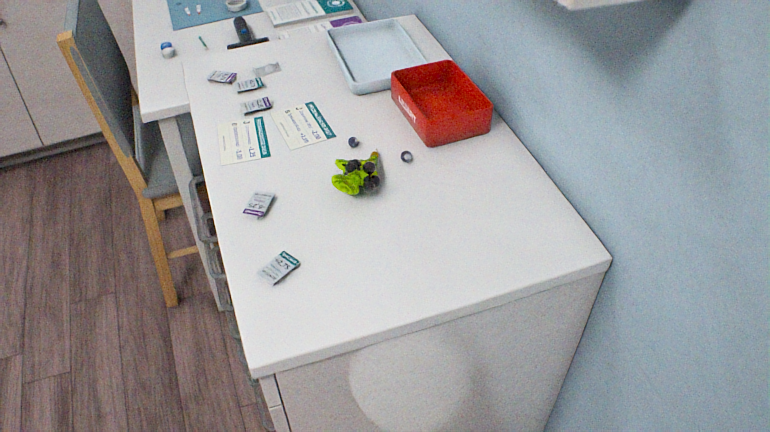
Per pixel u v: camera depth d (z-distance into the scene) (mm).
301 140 956
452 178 891
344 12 1593
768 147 503
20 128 2215
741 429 614
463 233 816
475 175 895
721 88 539
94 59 1330
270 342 702
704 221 606
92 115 2293
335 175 835
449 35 1110
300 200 864
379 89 1040
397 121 987
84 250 2043
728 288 593
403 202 859
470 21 1012
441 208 849
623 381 830
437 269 775
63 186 2275
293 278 768
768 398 567
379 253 794
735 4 496
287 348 697
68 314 1854
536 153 917
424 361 802
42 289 1924
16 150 2268
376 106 1017
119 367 1723
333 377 755
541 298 795
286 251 799
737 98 523
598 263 779
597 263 778
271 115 1003
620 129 706
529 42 851
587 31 715
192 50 1492
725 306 603
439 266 778
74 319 1841
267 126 985
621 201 740
